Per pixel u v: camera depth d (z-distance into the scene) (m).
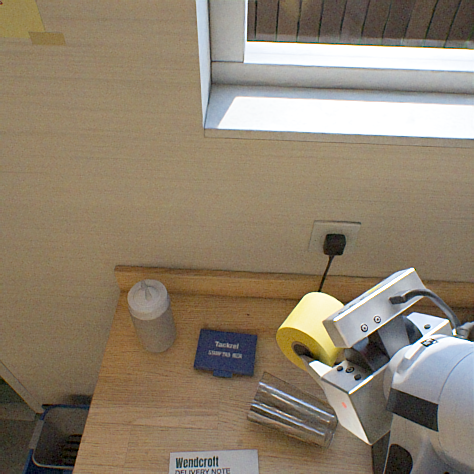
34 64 0.590
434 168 0.690
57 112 0.646
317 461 0.747
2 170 0.739
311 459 0.749
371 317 0.359
